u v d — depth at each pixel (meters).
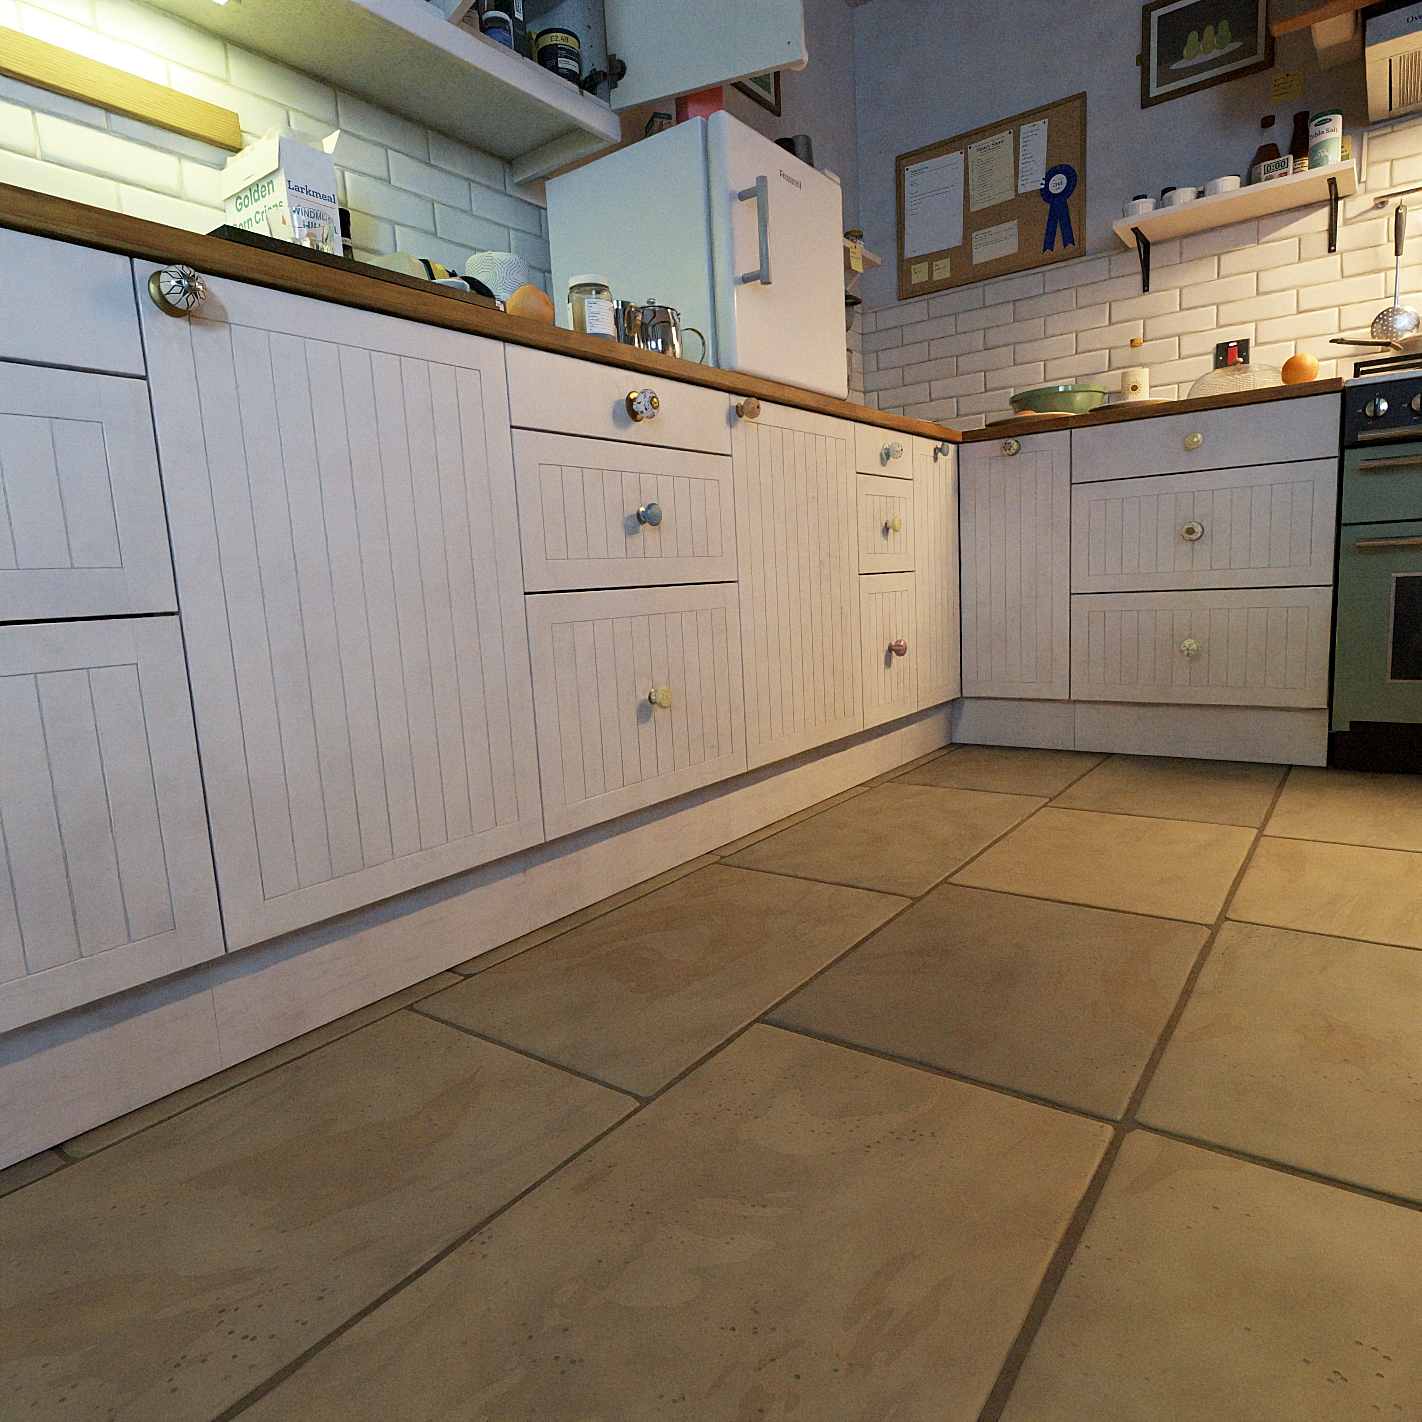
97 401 0.879
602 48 1.814
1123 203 2.784
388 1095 0.987
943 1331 0.644
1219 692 2.299
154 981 0.991
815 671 2.008
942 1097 0.928
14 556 0.832
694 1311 0.673
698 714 1.672
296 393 1.038
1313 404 2.098
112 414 0.890
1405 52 2.061
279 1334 0.672
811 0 2.972
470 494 1.239
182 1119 0.962
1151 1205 0.757
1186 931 1.305
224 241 0.948
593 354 1.392
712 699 1.705
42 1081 0.911
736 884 1.608
